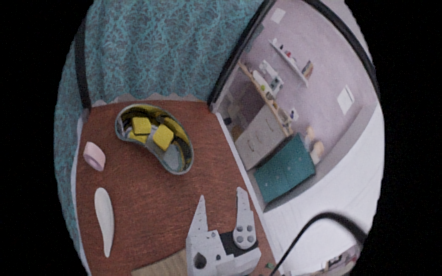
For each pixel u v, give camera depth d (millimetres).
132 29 150
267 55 1492
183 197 257
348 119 571
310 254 598
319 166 892
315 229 626
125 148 213
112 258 70
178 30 235
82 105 103
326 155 890
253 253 68
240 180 394
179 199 248
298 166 1001
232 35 314
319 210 632
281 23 1123
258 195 1417
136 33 162
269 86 1232
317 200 668
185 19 216
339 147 631
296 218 843
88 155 91
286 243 902
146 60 231
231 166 403
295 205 869
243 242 72
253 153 1346
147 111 268
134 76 245
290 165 1085
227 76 413
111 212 114
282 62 1311
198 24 255
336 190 492
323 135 948
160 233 180
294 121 1309
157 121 297
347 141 492
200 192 290
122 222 134
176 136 311
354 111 457
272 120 1107
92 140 139
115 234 108
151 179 229
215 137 429
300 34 930
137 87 271
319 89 917
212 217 271
